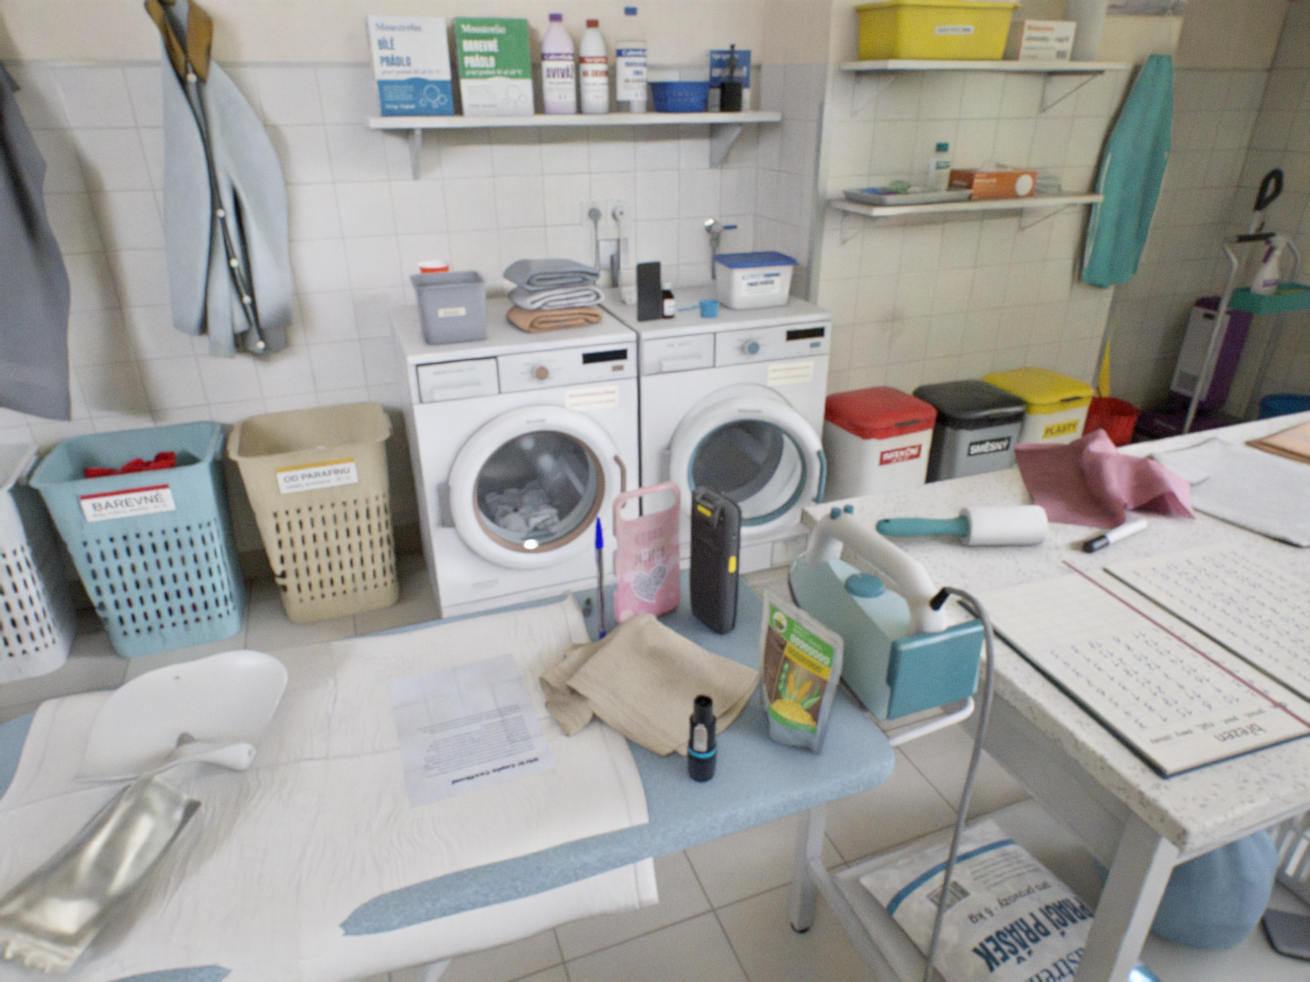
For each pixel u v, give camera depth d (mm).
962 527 1106
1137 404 3917
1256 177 3495
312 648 883
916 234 2626
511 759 739
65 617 2374
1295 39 3276
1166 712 811
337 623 2484
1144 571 1041
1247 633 922
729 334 2318
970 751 1998
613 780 716
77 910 575
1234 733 784
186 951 572
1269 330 3545
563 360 2173
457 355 2069
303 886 621
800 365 2449
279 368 2485
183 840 661
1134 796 740
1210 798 723
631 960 1522
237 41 2127
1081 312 3015
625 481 2288
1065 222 2820
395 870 634
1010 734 970
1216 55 3258
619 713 772
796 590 986
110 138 2114
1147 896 787
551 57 2272
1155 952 1301
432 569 2441
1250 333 3621
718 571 868
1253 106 3432
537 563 2347
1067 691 848
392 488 2766
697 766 705
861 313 2673
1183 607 969
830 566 928
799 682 727
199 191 2062
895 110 2427
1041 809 1559
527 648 886
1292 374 3487
